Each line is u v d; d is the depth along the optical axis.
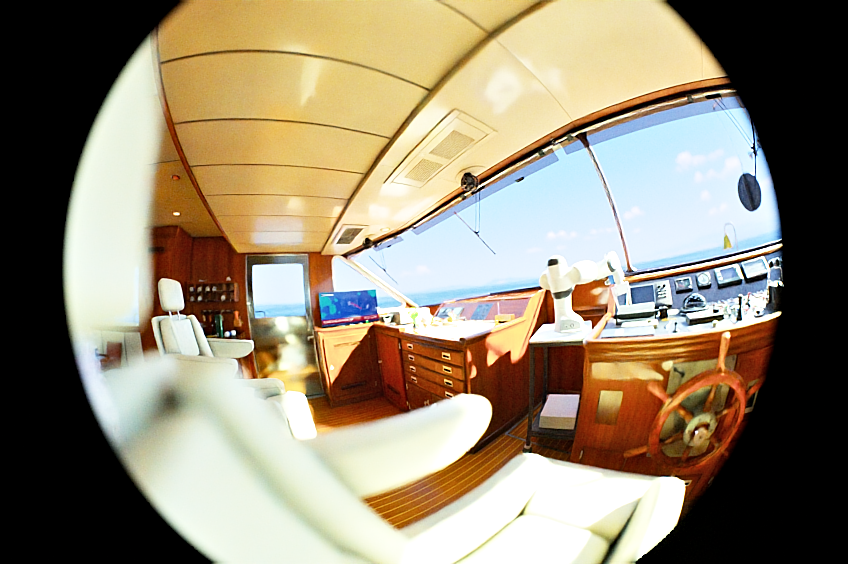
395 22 0.377
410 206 1.724
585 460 0.576
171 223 1.188
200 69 0.242
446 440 0.336
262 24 0.233
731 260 0.355
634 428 0.440
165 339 0.521
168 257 1.178
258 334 2.108
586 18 0.220
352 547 0.114
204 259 1.759
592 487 0.264
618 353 0.582
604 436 0.545
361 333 2.394
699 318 0.379
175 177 0.719
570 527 0.174
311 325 2.512
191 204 1.087
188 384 0.091
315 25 0.320
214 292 1.675
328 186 1.293
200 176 0.744
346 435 0.277
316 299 2.541
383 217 1.864
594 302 1.544
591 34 0.275
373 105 0.738
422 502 0.775
